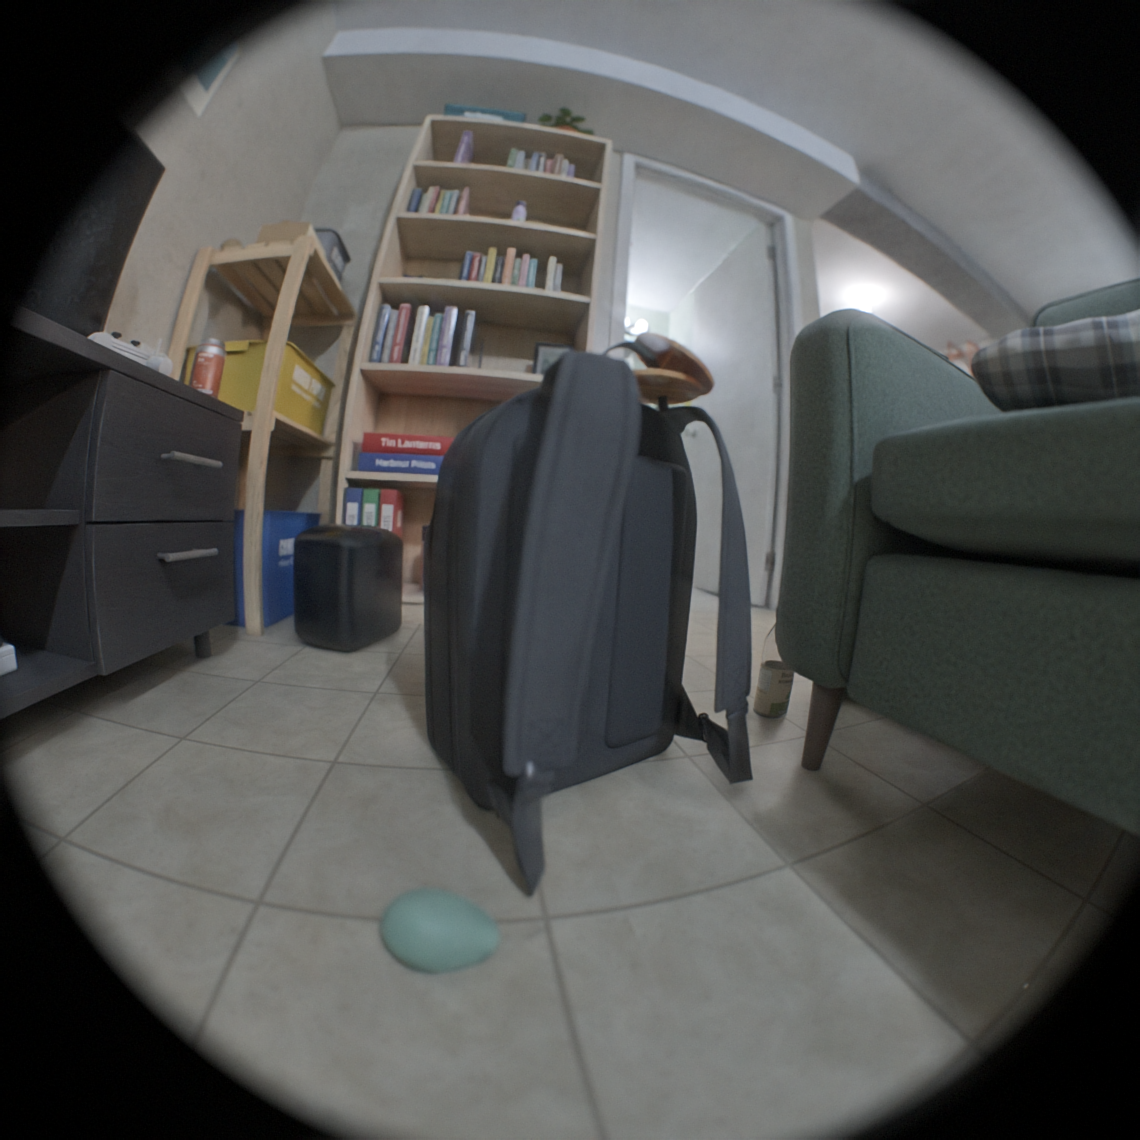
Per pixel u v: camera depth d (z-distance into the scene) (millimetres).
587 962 213
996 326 1979
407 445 1102
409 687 682
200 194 562
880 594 360
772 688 652
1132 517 124
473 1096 105
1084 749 149
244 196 737
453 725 408
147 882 158
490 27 800
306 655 748
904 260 1739
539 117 1111
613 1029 159
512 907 260
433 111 1099
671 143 1309
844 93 920
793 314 1658
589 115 1180
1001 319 1878
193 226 593
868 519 392
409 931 179
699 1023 161
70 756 226
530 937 232
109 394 294
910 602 324
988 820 309
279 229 728
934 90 718
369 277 1222
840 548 405
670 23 778
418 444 1110
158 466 420
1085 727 153
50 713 265
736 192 1537
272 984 136
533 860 284
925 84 711
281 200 931
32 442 247
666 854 337
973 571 264
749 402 1962
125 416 333
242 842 247
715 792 443
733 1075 121
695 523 526
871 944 201
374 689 649
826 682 427
